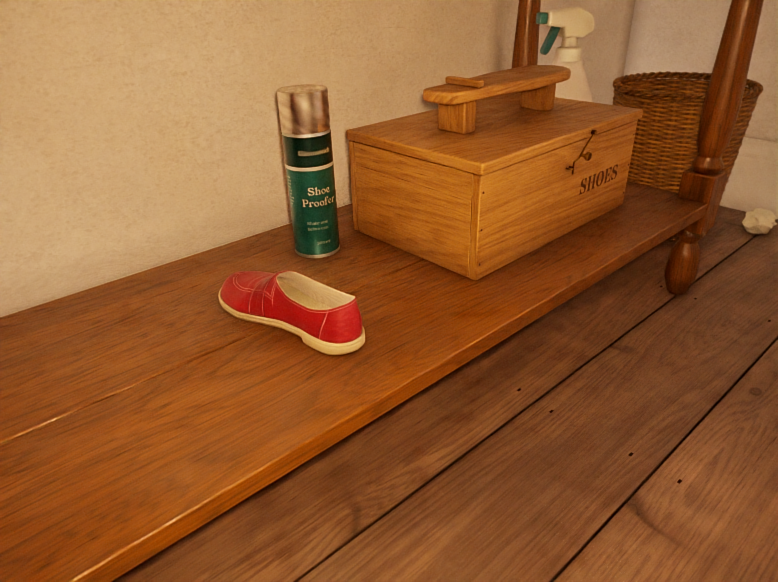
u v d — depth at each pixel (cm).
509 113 78.5
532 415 69.9
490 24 100.7
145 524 37.7
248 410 47.3
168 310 61.9
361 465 63.6
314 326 53.5
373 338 56.1
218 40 70.2
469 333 56.3
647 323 87.1
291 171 67.4
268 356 53.9
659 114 100.6
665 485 60.0
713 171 83.6
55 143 62.4
